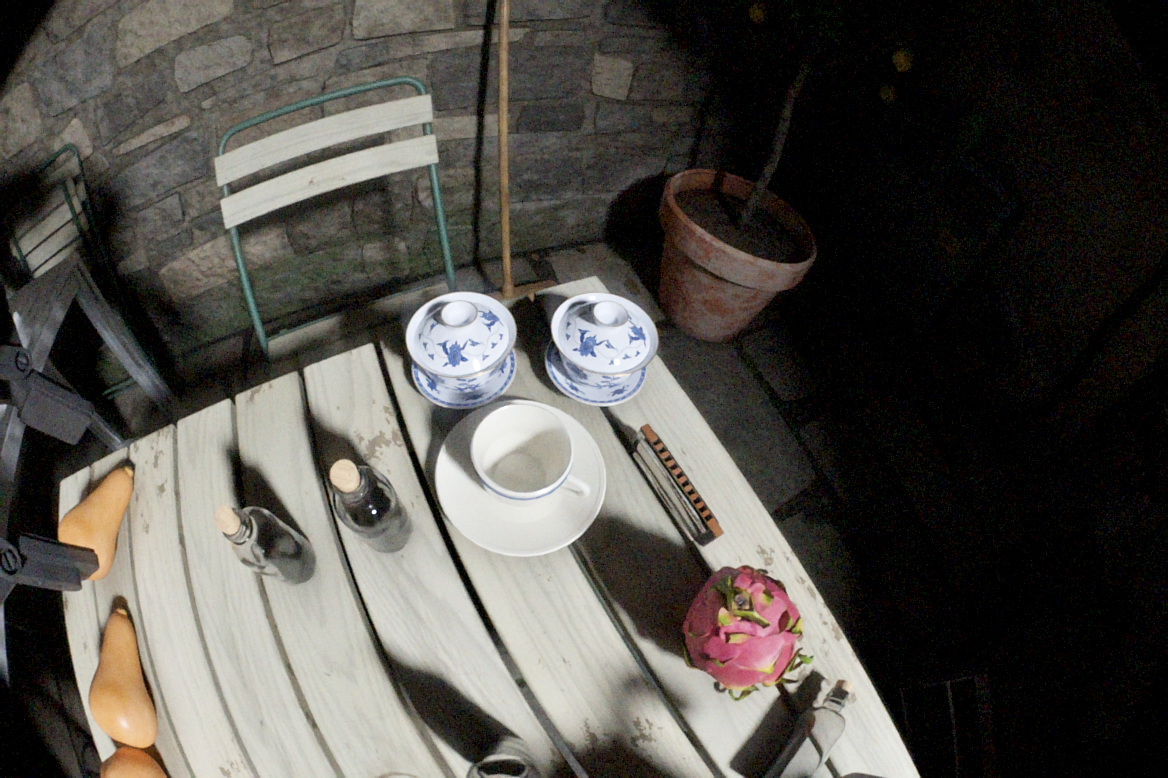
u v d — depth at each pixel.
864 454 1.262
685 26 0.983
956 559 1.051
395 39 0.747
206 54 0.480
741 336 1.472
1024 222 1.168
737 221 1.204
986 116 1.123
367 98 0.838
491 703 0.221
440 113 0.986
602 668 0.246
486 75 0.940
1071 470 1.447
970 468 1.301
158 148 0.569
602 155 1.333
